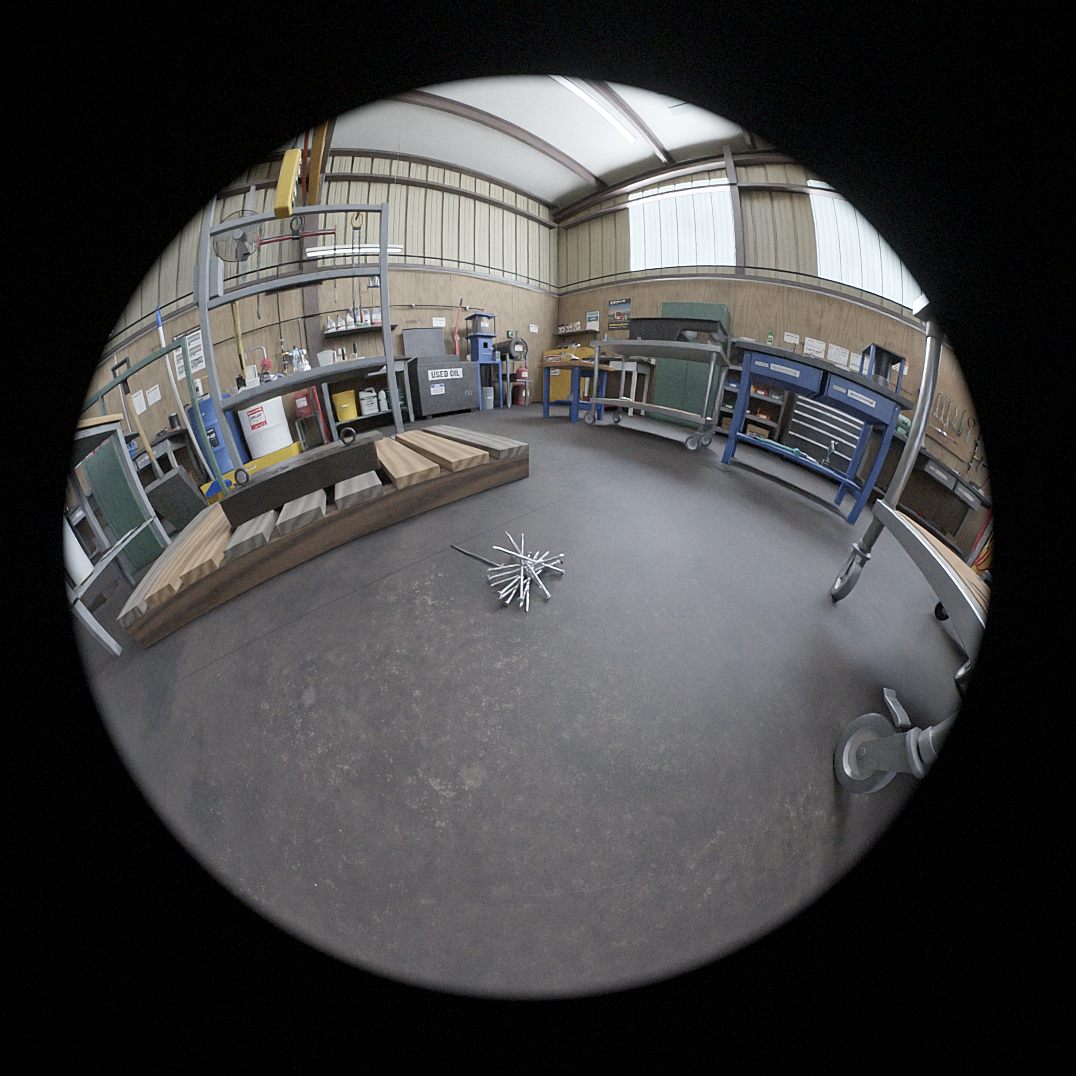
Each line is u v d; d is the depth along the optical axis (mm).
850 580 296
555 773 209
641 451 1382
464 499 797
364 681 292
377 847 108
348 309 1812
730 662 302
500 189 1646
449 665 332
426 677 313
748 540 594
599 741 239
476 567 520
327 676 285
